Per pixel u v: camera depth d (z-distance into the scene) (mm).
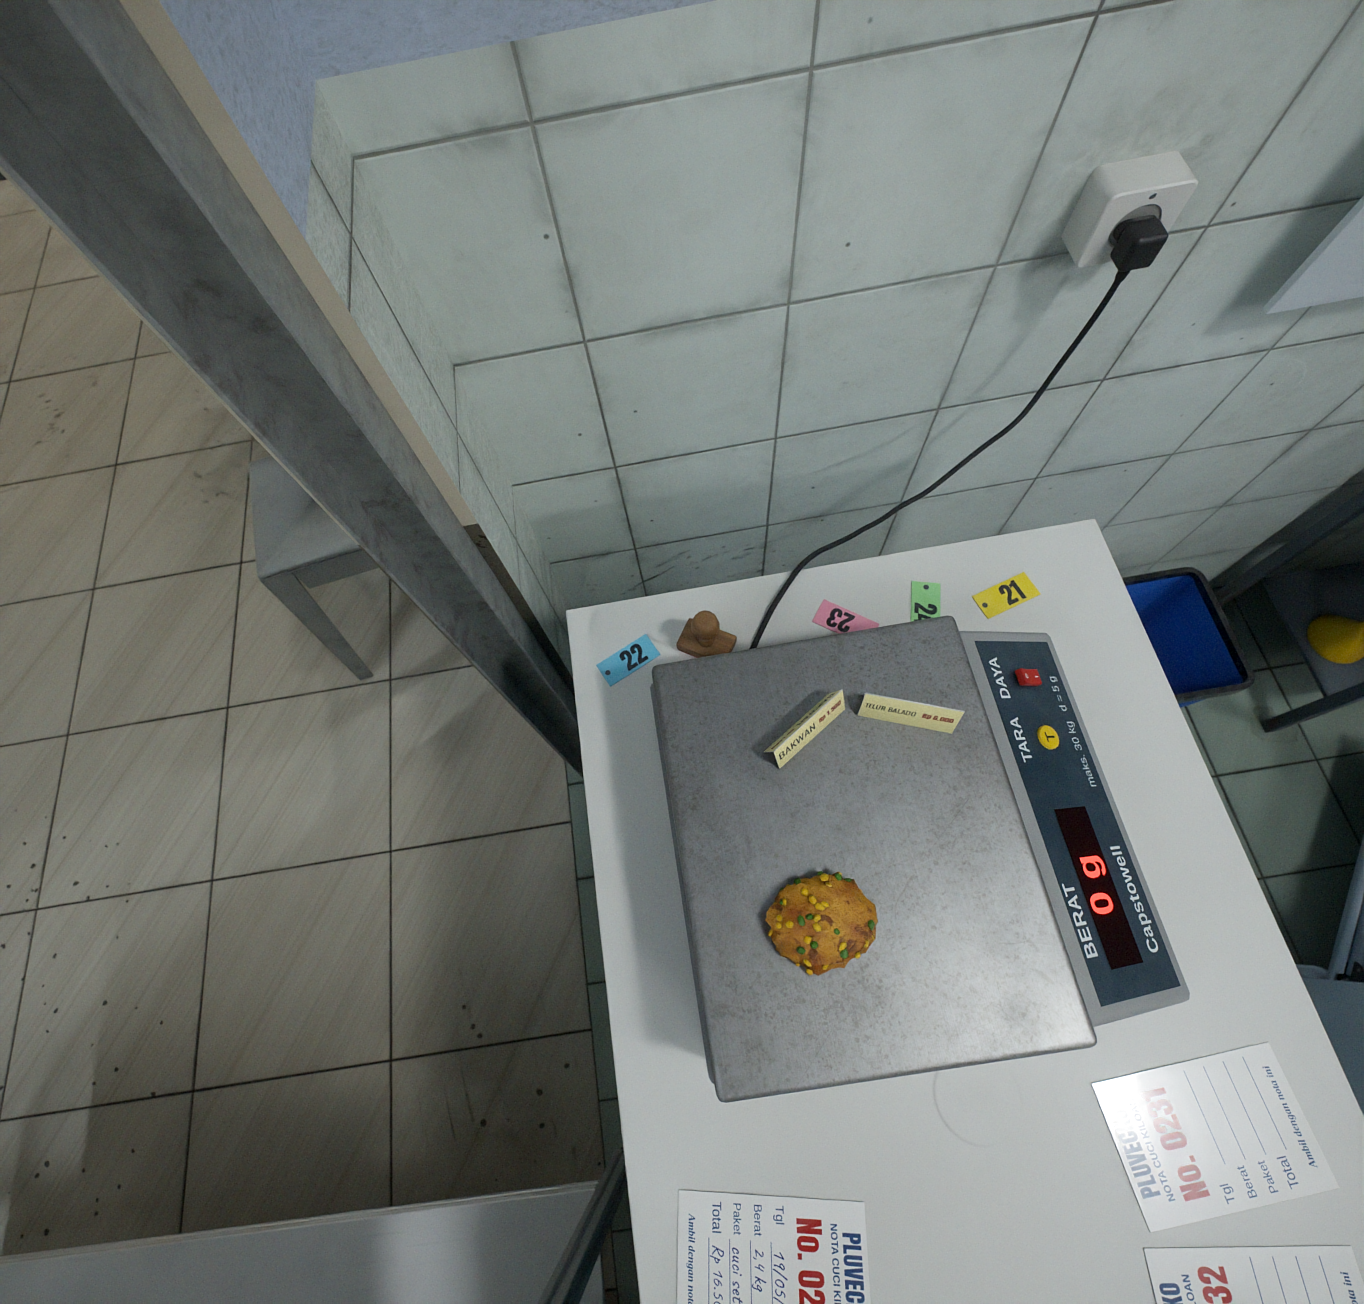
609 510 953
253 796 1598
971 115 540
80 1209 1326
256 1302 1061
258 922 1493
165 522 1909
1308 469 1134
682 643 691
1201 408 937
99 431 2054
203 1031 1423
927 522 1111
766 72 492
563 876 1471
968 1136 539
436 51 453
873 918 493
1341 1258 493
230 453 1978
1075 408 897
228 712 1682
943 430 898
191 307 418
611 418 789
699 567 1138
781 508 1011
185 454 1992
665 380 747
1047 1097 543
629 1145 556
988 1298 503
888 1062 469
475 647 882
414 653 1695
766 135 531
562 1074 1337
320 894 1503
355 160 505
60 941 1516
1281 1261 495
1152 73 531
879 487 998
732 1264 522
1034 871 504
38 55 305
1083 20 491
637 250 603
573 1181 1273
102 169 349
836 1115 551
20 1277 1100
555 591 1068
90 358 2169
